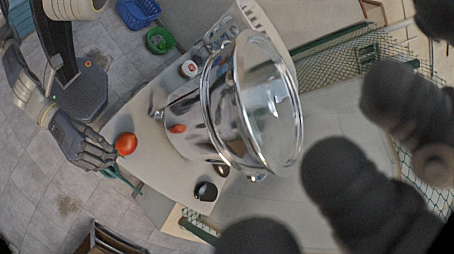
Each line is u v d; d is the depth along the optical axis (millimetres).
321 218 262
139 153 354
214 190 452
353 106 476
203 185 434
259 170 180
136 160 341
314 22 944
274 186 459
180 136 269
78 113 660
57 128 147
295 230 283
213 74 187
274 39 832
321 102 633
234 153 174
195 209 412
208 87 189
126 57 1236
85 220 539
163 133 427
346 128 404
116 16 1197
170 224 542
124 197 877
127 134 297
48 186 423
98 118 932
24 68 94
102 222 638
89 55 947
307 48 1231
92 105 748
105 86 846
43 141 510
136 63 1307
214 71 188
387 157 221
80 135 172
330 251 159
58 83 571
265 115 193
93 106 753
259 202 440
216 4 1195
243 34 191
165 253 851
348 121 426
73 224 439
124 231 729
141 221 880
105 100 830
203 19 1355
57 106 161
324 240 200
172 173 405
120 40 1210
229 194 560
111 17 1150
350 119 432
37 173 382
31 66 478
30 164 353
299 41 1120
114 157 228
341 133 407
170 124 288
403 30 780
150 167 364
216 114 174
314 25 961
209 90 185
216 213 511
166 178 386
